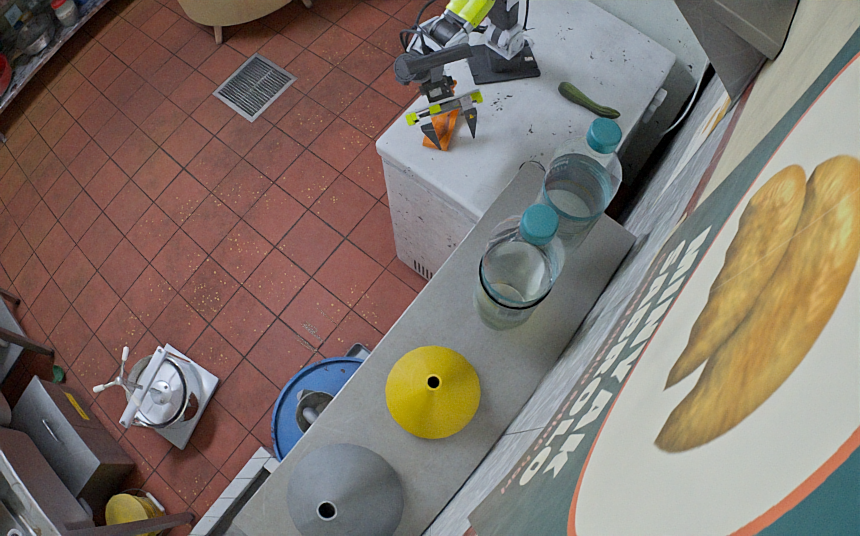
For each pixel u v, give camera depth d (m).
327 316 2.040
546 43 1.433
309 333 2.018
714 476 0.116
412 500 0.651
